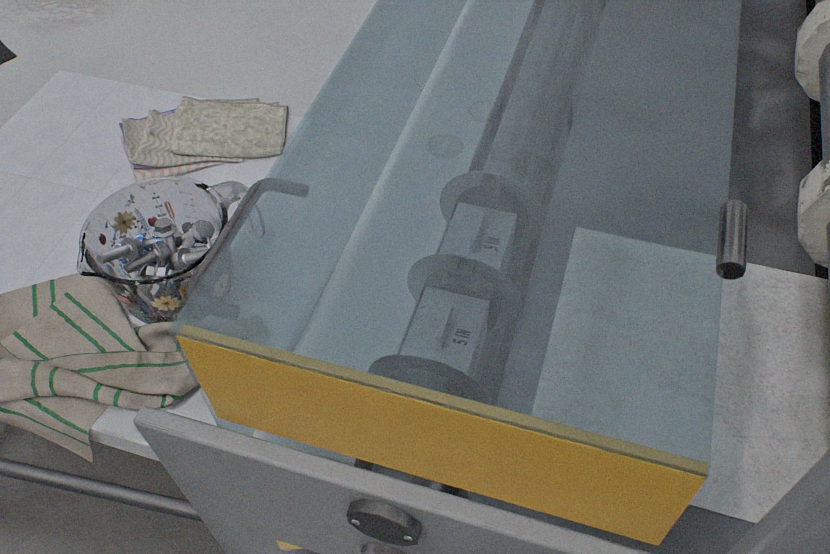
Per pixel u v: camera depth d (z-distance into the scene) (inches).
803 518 16.43
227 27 48.35
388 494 23.66
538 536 22.72
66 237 36.80
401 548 27.19
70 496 69.20
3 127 42.29
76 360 30.89
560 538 22.67
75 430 30.36
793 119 41.51
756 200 37.58
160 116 41.56
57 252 36.18
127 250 32.01
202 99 43.59
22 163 40.32
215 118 40.96
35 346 32.58
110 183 39.20
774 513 17.58
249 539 33.04
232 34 47.83
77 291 34.16
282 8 49.67
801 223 23.90
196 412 30.49
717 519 27.29
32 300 34.27
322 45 46.87
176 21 48.90
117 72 45.45
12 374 30.45
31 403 30.79
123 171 39.77
